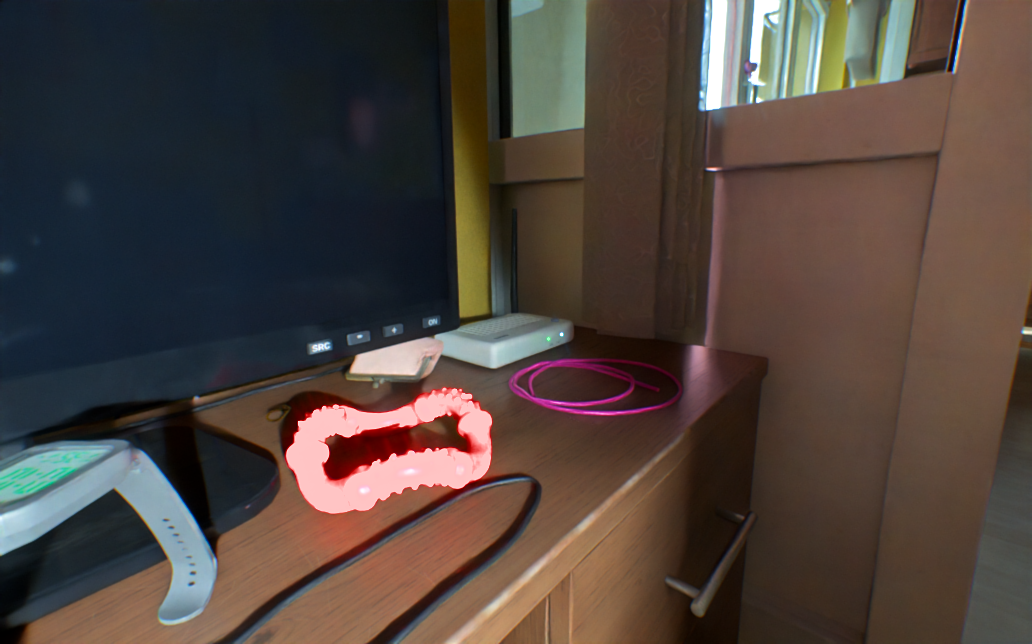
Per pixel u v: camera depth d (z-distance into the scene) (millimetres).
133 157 279
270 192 339
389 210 416
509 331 606
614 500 306
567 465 345
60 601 218
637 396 473
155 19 280
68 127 258
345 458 359
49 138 253
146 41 278
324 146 365
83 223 266
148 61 279
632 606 360
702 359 589
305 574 242
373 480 272
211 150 308
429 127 437
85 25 258
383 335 424
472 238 827
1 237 244
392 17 395
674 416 425
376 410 448
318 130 360
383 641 203
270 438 393
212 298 319
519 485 320
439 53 434
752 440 595
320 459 313
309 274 368
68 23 253
